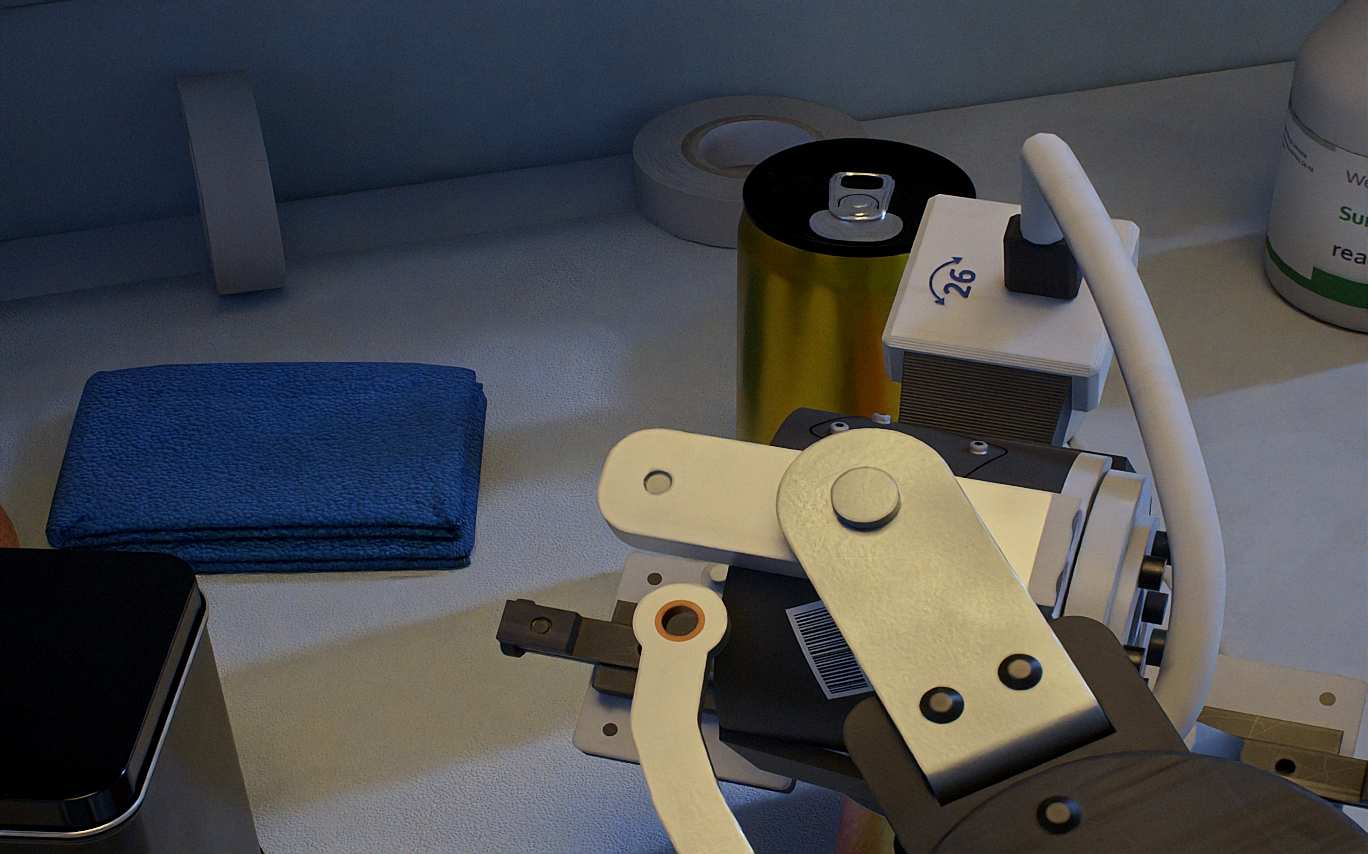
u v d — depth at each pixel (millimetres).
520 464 719
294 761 625
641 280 793
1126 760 338
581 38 828
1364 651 656
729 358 760
